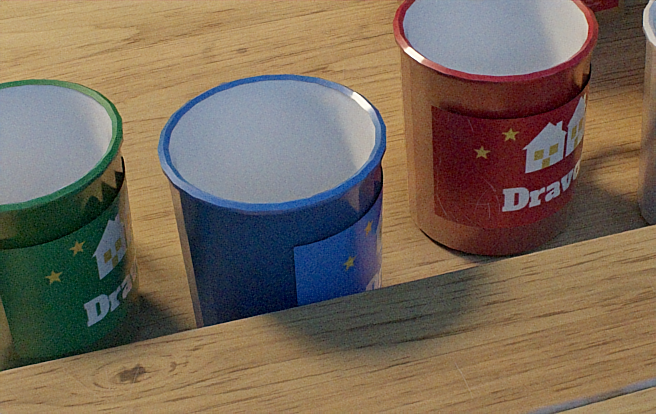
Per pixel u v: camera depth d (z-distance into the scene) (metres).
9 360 0.534
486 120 0.541
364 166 0.489
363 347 0.482
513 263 0.512
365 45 0.720
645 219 0.605
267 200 0.565
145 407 0.465
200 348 0.485
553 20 0.583
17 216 0.485
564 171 0.571
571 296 0.497
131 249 0.540
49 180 0.566
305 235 0.487
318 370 0.475
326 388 0.468
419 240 0.601
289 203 0.476
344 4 0.752
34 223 0.489
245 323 0.494
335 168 0.548
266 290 0.502
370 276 0.523
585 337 0.481
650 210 0.593
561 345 0.479
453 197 0.572
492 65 0.611
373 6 0.750
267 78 0.535
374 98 0.683
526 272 0.508
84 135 0.545
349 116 0.526
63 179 0.564
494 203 0.568
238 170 0.552
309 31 0.733
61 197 0.486
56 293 0.511
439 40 0.595
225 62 0.714
